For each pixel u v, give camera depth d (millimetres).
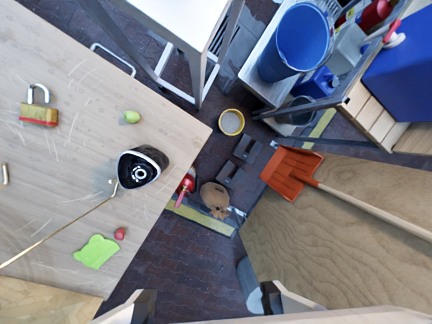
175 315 1501
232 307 1630
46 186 274
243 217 1415
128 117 252
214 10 254
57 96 250
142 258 1300
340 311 57
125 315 71
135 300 78
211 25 257
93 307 321
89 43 926
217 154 1236
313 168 764
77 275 321
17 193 268
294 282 578
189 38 255
